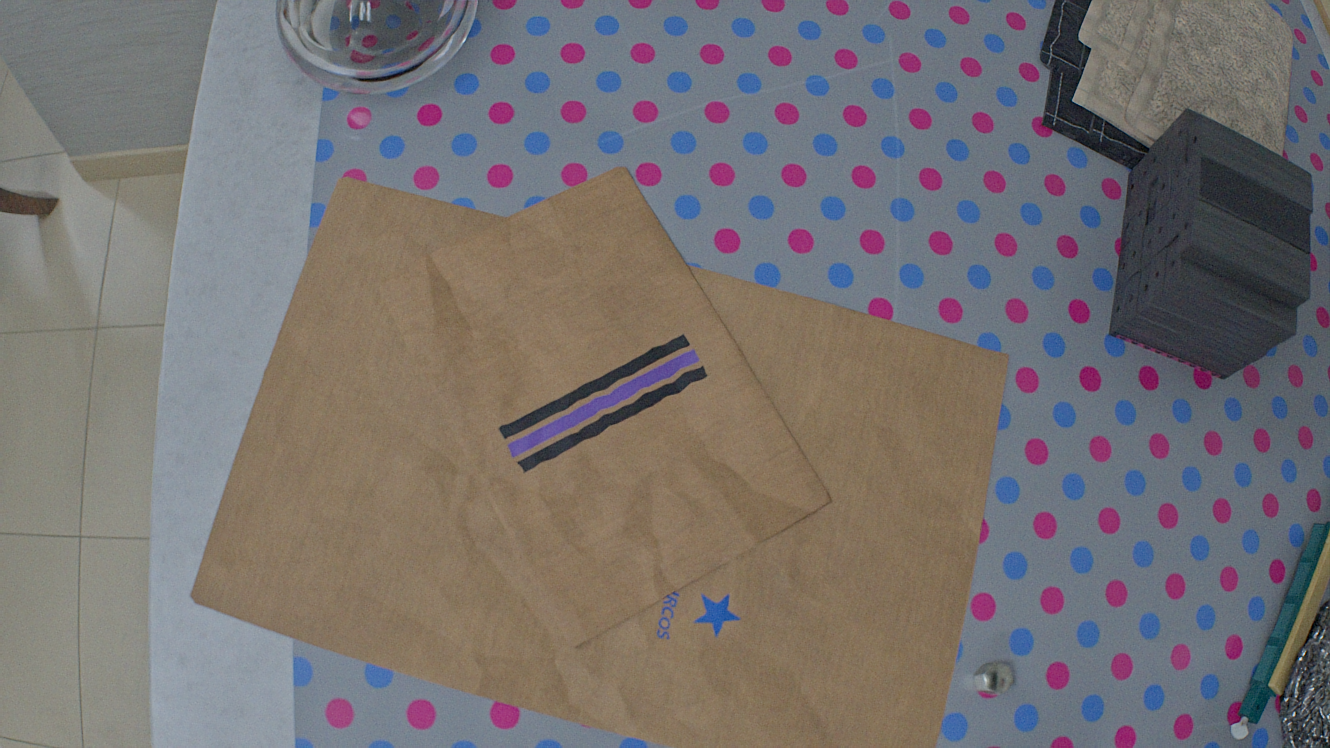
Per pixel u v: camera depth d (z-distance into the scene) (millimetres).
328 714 442
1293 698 432
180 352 482
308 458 472
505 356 491
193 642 445
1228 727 469
